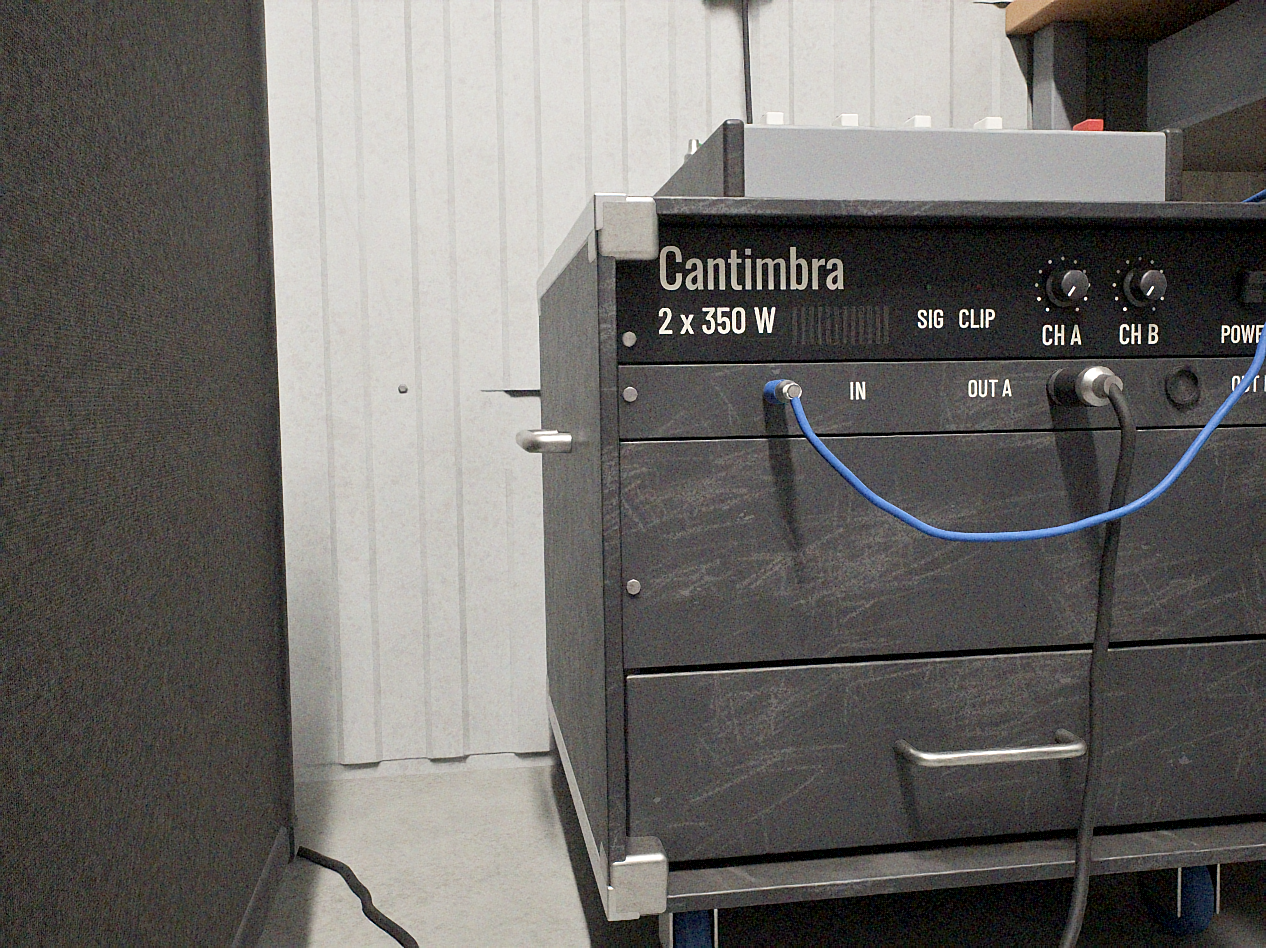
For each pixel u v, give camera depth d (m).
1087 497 0.773
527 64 1.246
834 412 0.741
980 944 0.866
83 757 0.387
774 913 0.924
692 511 0.731
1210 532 0.789
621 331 0.716
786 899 0.725
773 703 0.748
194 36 0.586
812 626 0.748
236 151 0.692
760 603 0.742
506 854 1.053
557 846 1.070
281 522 0.789
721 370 0.728
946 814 0.772
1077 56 1.289
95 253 0.415
